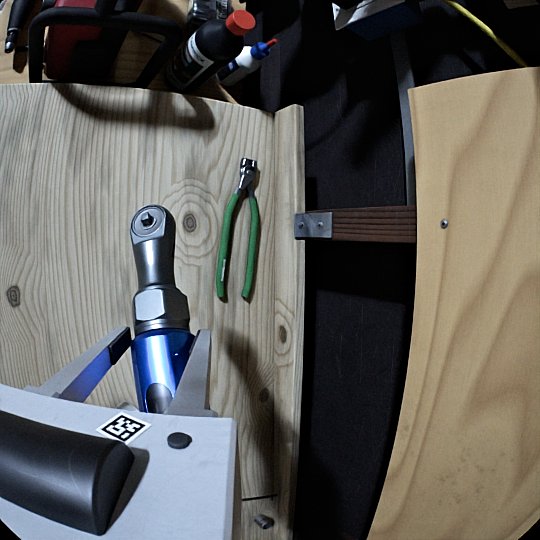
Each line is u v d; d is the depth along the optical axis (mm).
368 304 461
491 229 227
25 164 259
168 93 348
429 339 280
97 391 320
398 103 392
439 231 269
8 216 253
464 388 246
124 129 322
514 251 211
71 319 303
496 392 219
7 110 234
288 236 429
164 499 54
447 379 262
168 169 359
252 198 420
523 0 146
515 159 201
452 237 259
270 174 444
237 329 429
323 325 537
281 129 428
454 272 259
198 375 136
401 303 416
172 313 189
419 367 288
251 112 418
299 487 599
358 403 477
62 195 289
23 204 263
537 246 193
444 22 304
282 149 429
